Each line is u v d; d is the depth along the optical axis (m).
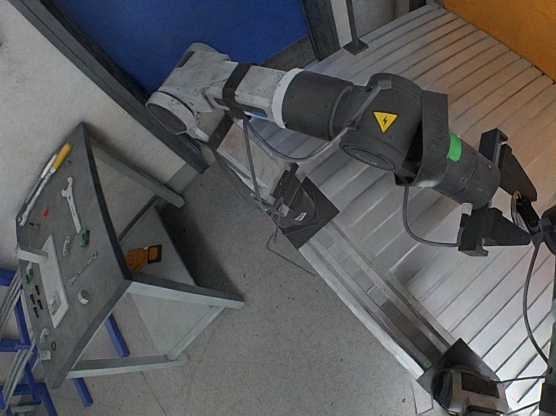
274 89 0.229
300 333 1.435
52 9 0.368
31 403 0.829
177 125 0.266
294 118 0.230
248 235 1.530
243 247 1.517
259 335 1.429
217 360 1.398
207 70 0.227
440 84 0.789
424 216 0.709
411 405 1.373
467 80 0.794
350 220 0.706
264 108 0.235
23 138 0.553
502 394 0.439
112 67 0.793
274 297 1.467
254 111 0.244
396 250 0.693
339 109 0.225
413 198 0.730
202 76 0.225
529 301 0.672
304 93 0.218
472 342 0.654
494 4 0.725
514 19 0.721
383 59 0.809
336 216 0.665
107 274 0.627
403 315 0.677
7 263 0.730
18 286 0.724
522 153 0.746
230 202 1.568
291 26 1.412
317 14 1.313
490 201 0.310
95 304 0.609
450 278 0.681
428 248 0.694
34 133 0.589
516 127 0.763
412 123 0.234
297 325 1.442
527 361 0.646
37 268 0.627
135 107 0.949
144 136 1.103
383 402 1.375
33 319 0.590
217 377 1.381
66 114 0.678
